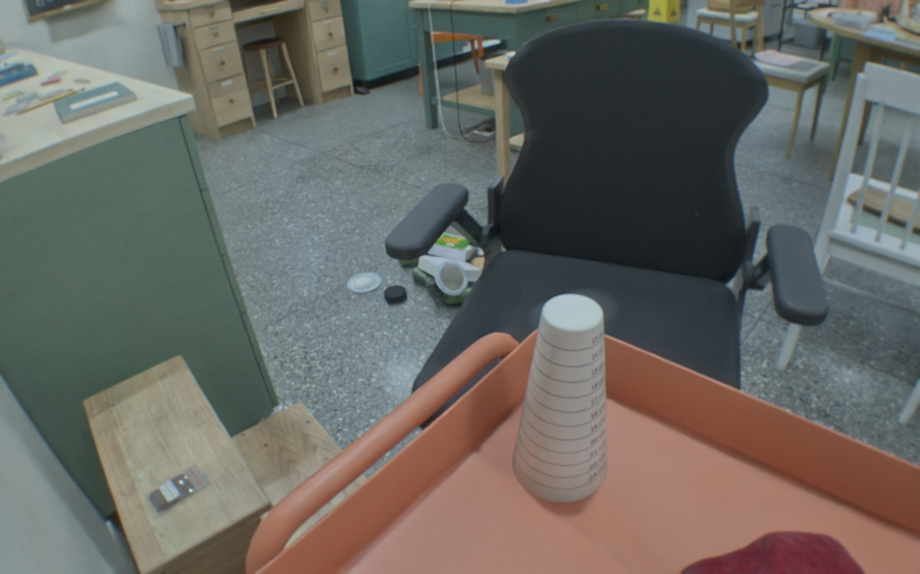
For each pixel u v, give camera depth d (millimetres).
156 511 707
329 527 357
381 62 4225
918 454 1167
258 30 4018
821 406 1352
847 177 1154
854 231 1215
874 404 1326
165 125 973
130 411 873
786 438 392
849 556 300
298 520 337
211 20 3240
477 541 397
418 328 1794
